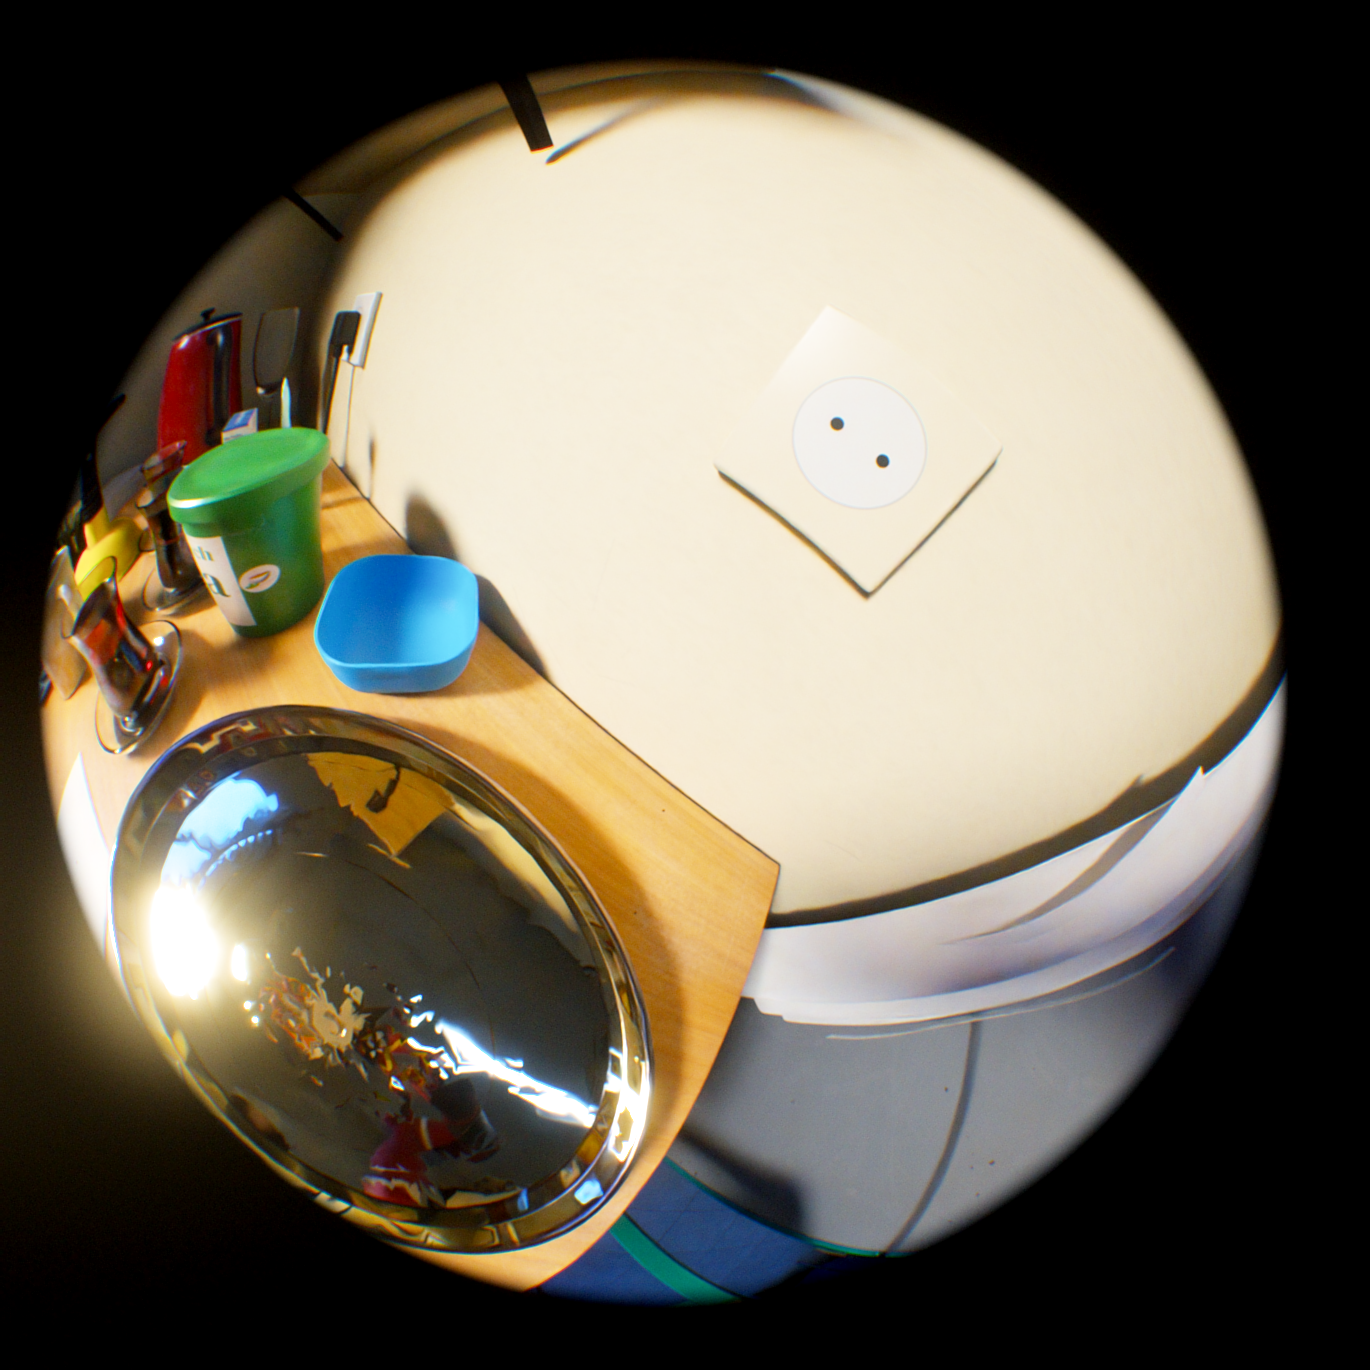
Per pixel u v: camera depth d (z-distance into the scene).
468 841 0.139
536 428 0.137
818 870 0.223
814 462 0.094
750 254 0.056
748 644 0.155
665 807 0.215
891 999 0.139
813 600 0.130
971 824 0.140
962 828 0.145
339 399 0.182
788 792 0.193
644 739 0.225
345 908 0.084
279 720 0.097
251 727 0.085
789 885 0.251
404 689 0.149
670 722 0.206
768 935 0.249
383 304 0.100
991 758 0.119
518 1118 0.055
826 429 0.086
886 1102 0.132
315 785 0.105
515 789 0.172
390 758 0.139
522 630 0.224
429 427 0.161
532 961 0.117
